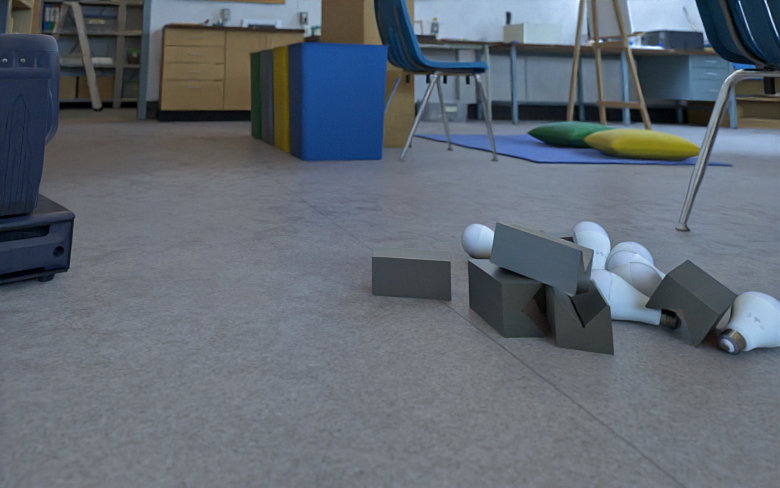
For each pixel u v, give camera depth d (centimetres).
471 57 696.8
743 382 90.3
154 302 110.7
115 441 70.6
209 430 72.2
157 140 393.5
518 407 78.9
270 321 102.3
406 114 372.8
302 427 72.9
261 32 582.1
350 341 95.3
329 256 139.1
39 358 90.5
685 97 686.3
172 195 208.8
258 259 136.1
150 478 64.5
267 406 77.1
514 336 99.1
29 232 123.1
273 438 70.8
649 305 103.8
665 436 75.3
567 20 732.5
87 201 199.4
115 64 805.1
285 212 183.5
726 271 142.4
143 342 94.7
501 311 99.7
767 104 785.0
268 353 90.9
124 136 420.3
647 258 129.1
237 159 302.6
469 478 65.3
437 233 162.5
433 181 246.6
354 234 159.0
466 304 112.3
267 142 377.5
